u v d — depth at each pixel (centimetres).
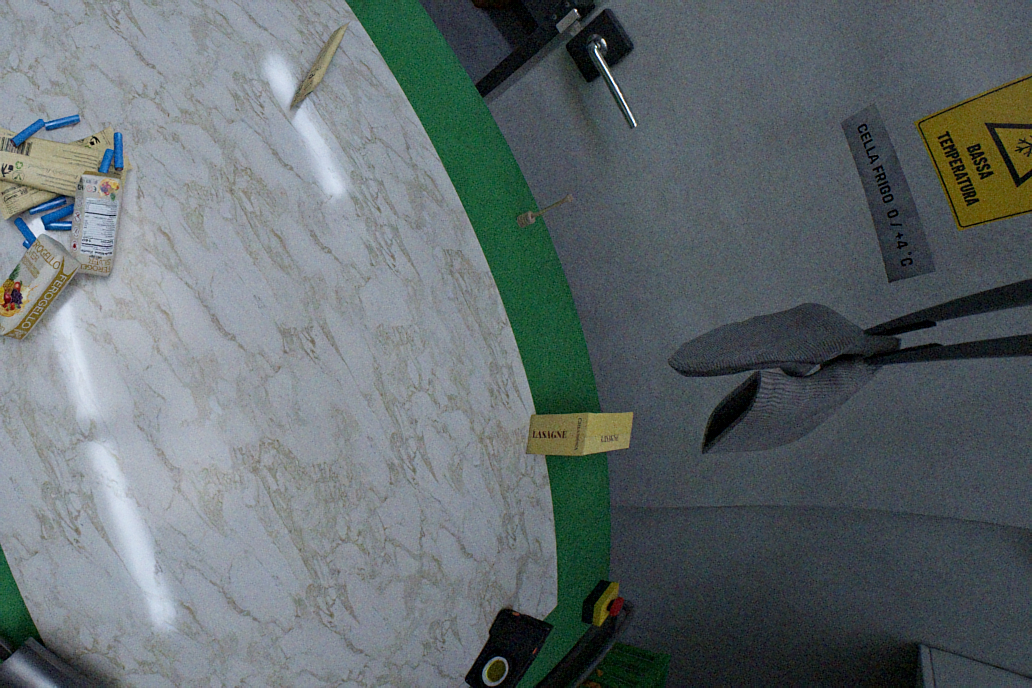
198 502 38.7
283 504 39.1
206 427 41.8
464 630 31.2
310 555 36.9
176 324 45.6
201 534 37.4
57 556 35.3
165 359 44.1
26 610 32.6
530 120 68.4
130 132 53.4
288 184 53.0
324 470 40.7
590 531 35.7
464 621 31.9
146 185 51.1
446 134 59.6
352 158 55.5
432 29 68.5
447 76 64.4
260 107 56.8
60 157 46.6
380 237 51.6
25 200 46.1
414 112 59.9
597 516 36.7
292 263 49.3
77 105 54.1
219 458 40.7
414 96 61.5
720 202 29.0
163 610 33.7
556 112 61.9
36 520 36.6
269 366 44.7
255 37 61.4
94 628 32.3
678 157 37.3
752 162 21.5
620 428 33.3
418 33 67.4
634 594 28.8
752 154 21.4
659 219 42.5
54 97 54.3
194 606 34.1
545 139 65.8
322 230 51.2
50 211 48.8
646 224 45.4
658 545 29.4
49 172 45.8
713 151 29.7
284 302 47.5
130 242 48.4
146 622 33.0
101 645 31.5
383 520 38.6
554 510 38.2
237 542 37.3
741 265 24.2
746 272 22.9
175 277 47.5
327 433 42.3
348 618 33.5
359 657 31.0
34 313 40.4
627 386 48.3
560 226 65.4
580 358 47.7
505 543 36.5
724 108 26.1
